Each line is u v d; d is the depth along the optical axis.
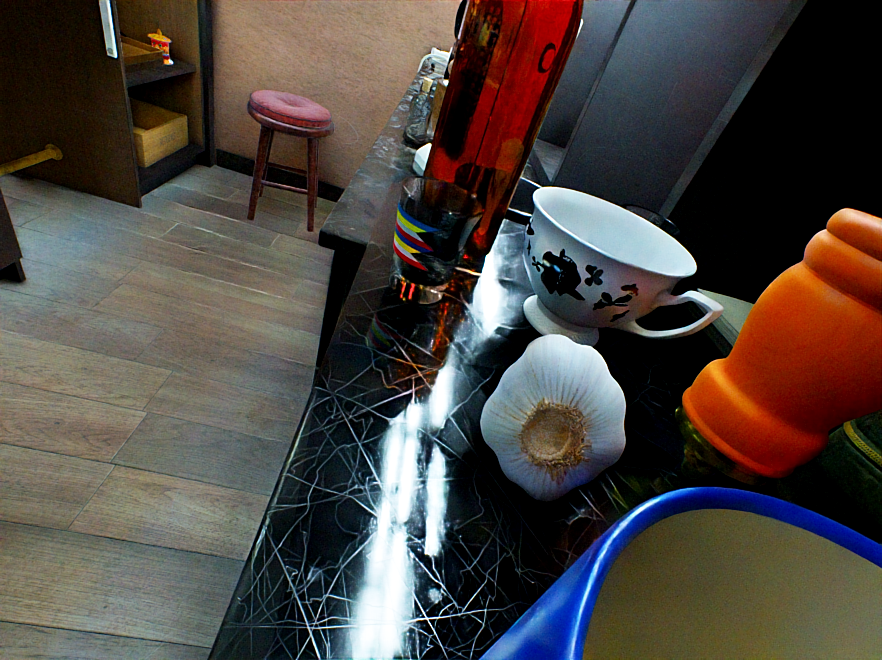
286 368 1.354
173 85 1.994
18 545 0.829
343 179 2.290
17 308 1.230
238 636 0.117
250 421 1.174
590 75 0.971
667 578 0.076
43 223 1.531
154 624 0.797
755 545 0.068
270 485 1.056
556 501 0.182
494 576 0.150
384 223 0.333
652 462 0.218
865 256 0.140
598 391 0.156
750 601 0.075
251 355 1.352
